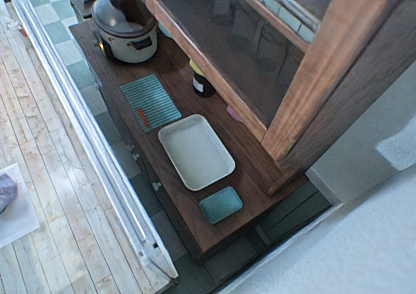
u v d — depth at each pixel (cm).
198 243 80.8
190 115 104.0
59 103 119.9
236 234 123.5
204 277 153.4
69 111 47.4
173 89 109.9
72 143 110.4
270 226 148.7
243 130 102.1
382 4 23.5
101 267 88.5
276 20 35.4
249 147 98.6
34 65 130.0
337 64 30.2
